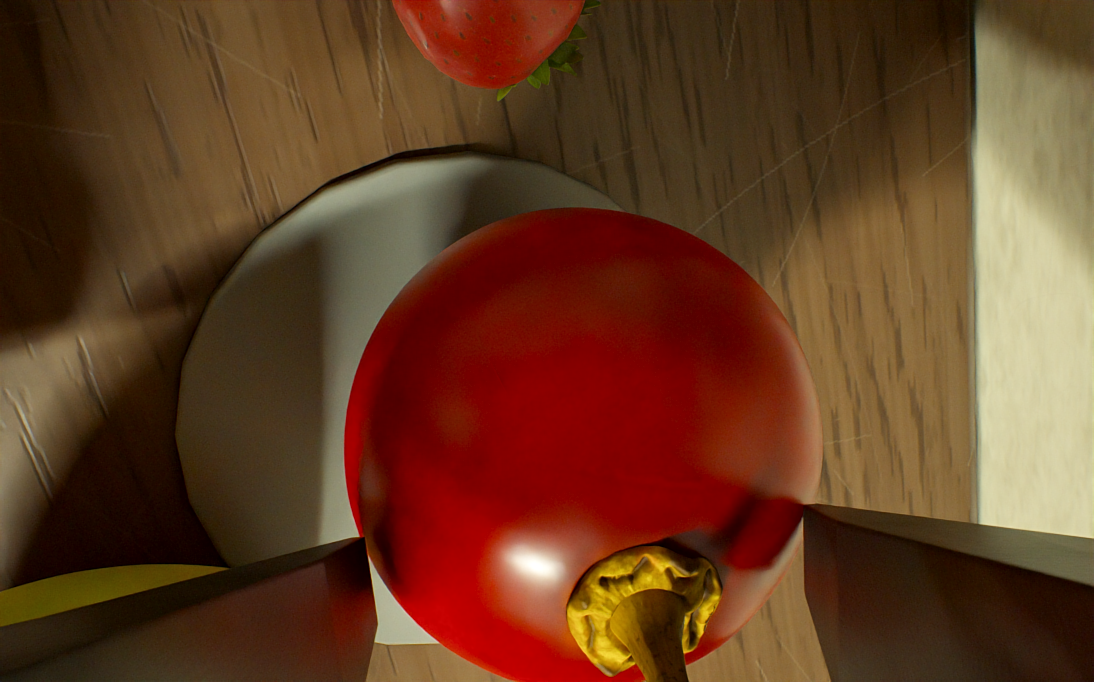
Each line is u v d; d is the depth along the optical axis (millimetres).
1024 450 185
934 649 74
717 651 187
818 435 110
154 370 137
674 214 155
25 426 134
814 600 104
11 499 137
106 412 137
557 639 100
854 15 153
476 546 96
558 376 95
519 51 118
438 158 139
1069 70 150
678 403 96
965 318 180
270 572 85
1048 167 160
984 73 167
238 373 139
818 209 162
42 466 137
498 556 96
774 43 150
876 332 174
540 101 142
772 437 101
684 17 145
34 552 140
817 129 158
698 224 156
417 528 100
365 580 106
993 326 183
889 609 81
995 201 173
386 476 102
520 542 95
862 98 158
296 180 135
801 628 192
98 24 122
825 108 157
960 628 70
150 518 144
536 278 100
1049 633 59
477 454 95
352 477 108
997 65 164
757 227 160
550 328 97
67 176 126
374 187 137
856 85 157
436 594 102
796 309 167
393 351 104
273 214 136
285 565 88
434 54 119
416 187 138
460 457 96
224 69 128
